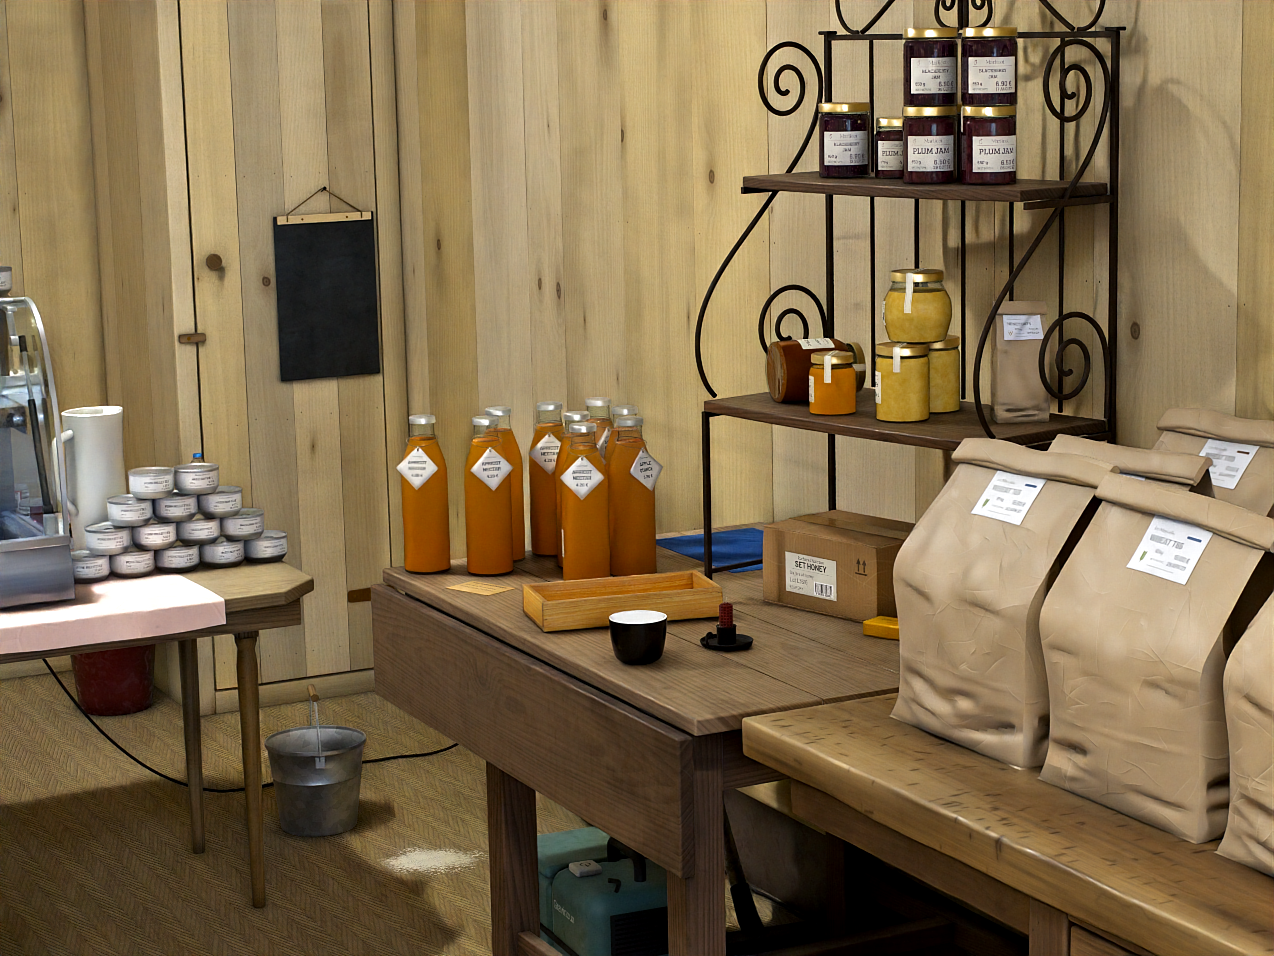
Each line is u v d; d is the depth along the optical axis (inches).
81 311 276.58
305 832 221.50
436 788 234.94
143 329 263.75
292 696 265.53
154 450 264.68
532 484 188.61
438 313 256.97
